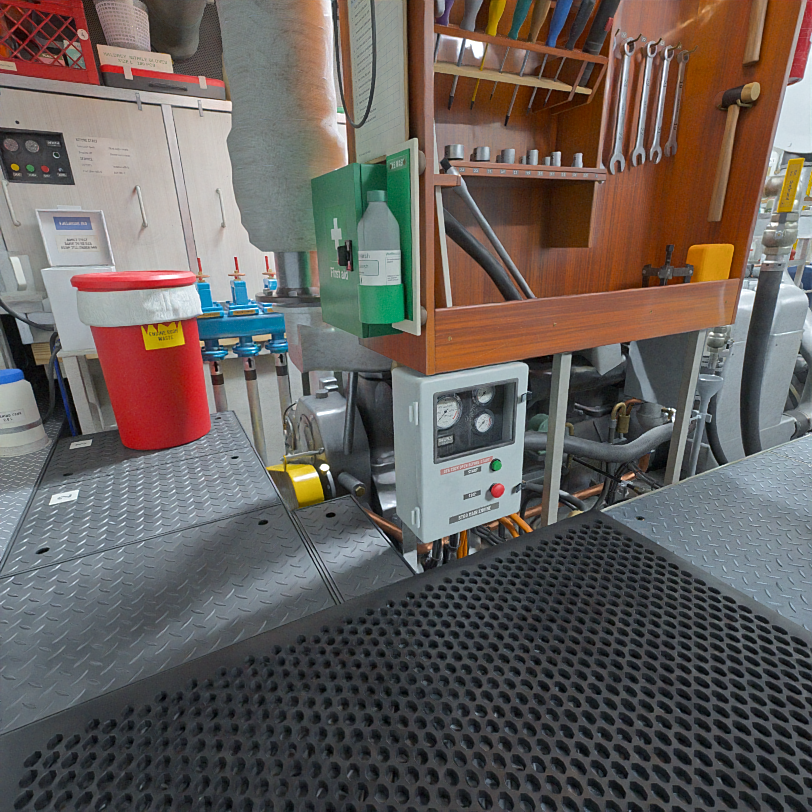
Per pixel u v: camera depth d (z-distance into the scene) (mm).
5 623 890
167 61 1845
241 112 1031
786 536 1086
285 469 1477
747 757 626
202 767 637
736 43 1188
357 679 740
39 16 1670
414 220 774
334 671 753
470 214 1107
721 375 1804
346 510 1217
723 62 1218
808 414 2243
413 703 702
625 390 1640
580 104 1055
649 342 1530
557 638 814
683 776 613
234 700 712
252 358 1997
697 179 1312
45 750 655
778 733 668
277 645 805
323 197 963
